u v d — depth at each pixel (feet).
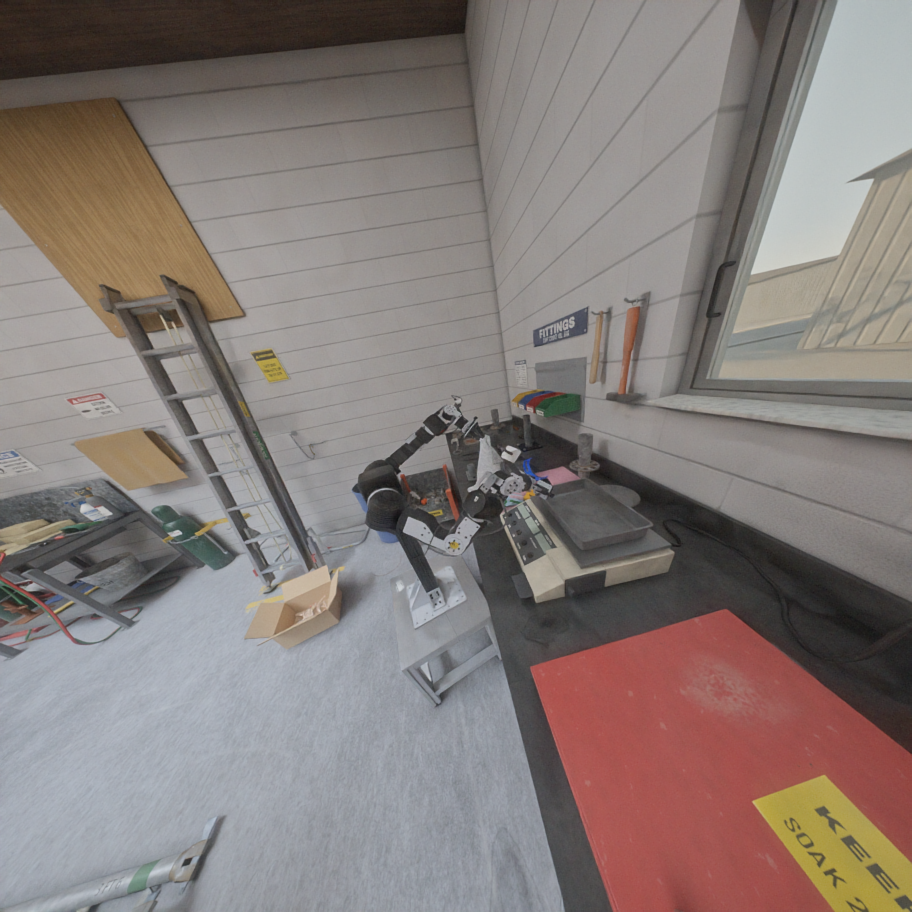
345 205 4.389
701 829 0.793
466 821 2.369
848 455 1.230
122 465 5.536
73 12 2.872
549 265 3.243
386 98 3.894
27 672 4.982
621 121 1.853
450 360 5.967
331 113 3.872
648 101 1.648
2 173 3.584
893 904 0.648
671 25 1.432
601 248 2.353
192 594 6.285
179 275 4.410
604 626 1.538
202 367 5.178
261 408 5.757
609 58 1.813
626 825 0.824
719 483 1.881
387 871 2.204
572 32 2.039
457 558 3.935
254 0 3.044
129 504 6.211
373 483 2.170
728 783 0.862
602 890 0.801
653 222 1.828
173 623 5.478
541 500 2.375
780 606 1.459
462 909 1.987
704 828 0.794
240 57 3.497
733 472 1.765
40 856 2.670
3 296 4.208
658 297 1.946
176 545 6.896
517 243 3.917
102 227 3.990
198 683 4.113
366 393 6.001
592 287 2.604
